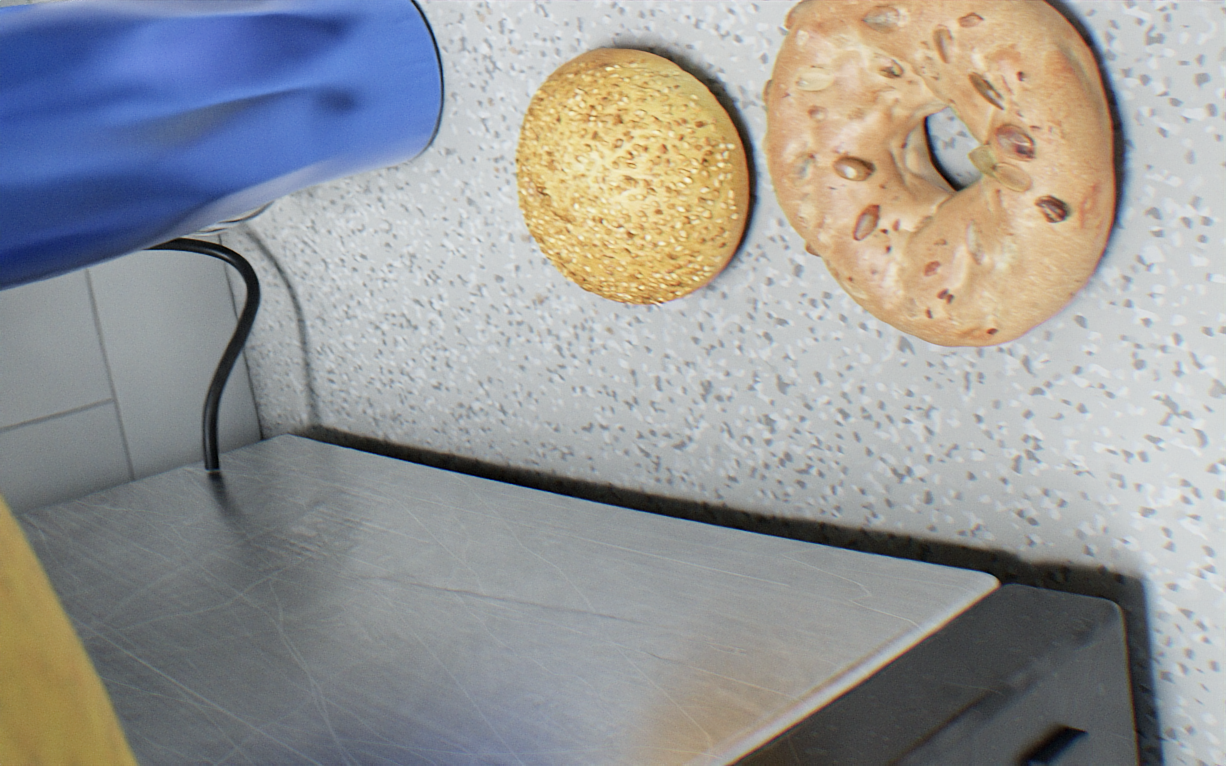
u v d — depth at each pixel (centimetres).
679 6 36.2
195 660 34.3
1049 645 23.4
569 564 35.2
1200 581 23.9
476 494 43.2
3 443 57.7
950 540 29.8
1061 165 24.0
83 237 40.8
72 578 43.1
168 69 41.8
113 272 60.8
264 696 31.2
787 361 34.3
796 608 28.6
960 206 26.9
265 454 54.2
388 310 51.5
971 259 26.3
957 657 24.2
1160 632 24.7
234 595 38.7
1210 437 23.6
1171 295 24.2
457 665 30.5
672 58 36.7
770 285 34.6
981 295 25.9
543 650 30.2
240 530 44.9
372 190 51.3
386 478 47.3
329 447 53.2
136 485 53.3
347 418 55.4
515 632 31.6
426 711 28.5
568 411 42.8
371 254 52.0
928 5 26.4
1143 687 25.1
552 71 41.3
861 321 31.9
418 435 50.9
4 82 39.6
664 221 34.0
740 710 24.7
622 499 40.9
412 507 43.4
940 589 27.2
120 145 40.4
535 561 36.1
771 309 34.6
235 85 42.6
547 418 43.8
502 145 44.0
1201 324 23.6
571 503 40.1
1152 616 24.9
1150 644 25.0
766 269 34.6
